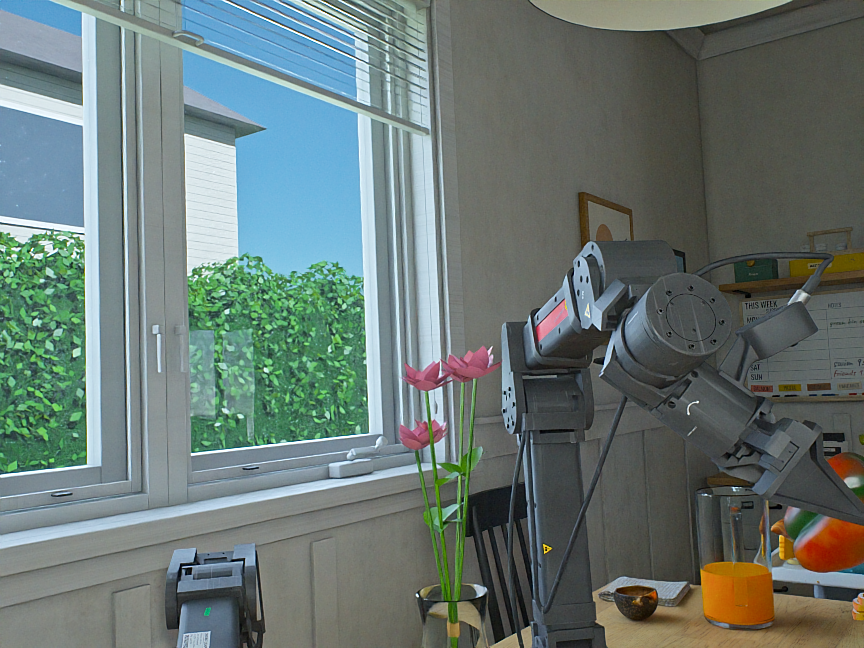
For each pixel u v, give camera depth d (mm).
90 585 1207
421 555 1873
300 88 1680
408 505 1824
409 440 795
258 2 1594
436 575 1913
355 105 1805
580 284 661
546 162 2529
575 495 844
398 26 2080
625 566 2767
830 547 589
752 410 601
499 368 2212
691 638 1260
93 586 1227
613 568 2668
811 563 602
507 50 2385
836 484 564
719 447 605
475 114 2214
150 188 1446
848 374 3409
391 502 1778
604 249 640
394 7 2076
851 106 3449
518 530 2115
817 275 619
